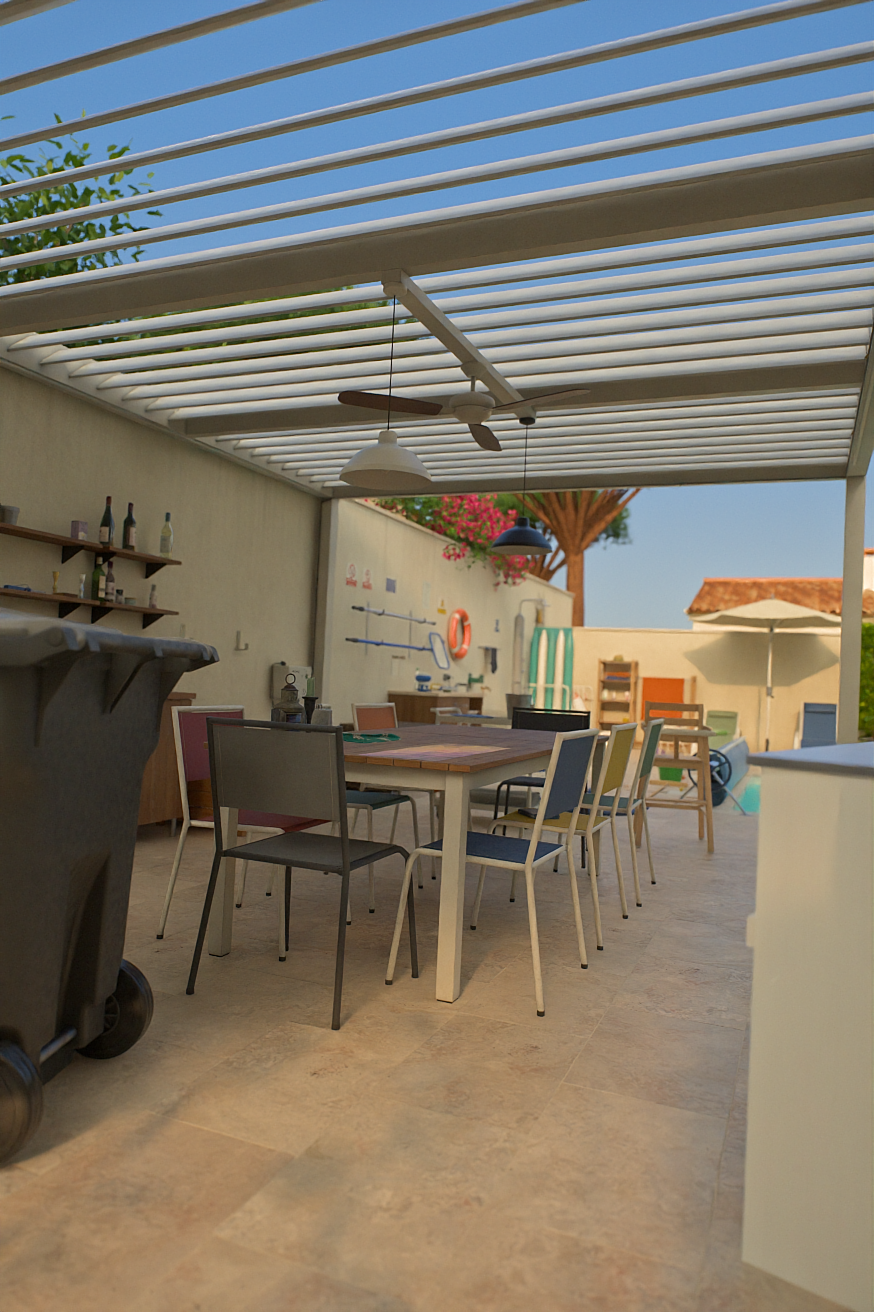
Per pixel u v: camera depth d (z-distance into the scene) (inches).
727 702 572.43
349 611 320.17
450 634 406.11
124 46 86.45
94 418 203.46
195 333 170.77
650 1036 101.58
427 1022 102.69
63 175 111.03
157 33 84.81
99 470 205.45
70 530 197.98
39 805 70.36
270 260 135.85
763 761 62.56
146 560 215.56
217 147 102.90
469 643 424.12
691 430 213.43
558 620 590.08
